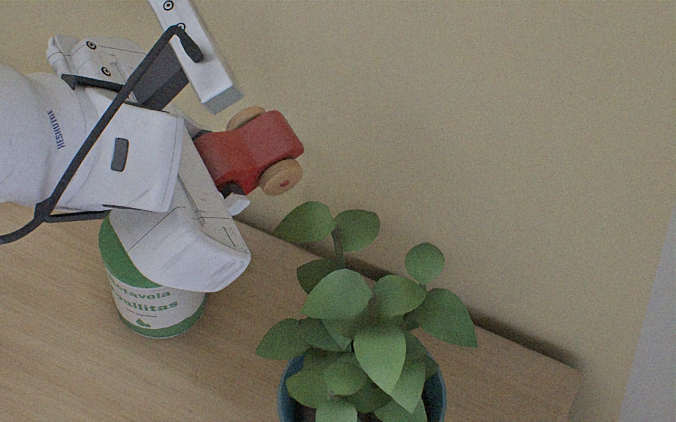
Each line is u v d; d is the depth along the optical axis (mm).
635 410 1685
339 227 1393
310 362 1463
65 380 1640
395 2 1339
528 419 1615
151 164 1224
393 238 1635
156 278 1289
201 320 1666
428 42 1361
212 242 1284
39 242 1706
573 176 1416
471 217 1540
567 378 1632
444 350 1648
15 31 1653
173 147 1227
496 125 1409
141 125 1228
